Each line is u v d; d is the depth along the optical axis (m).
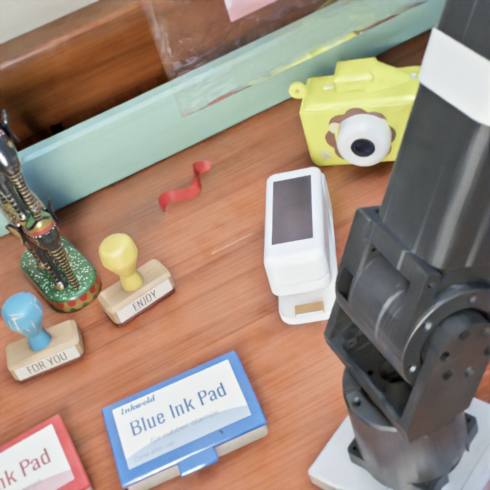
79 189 0.805
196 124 0.814
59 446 0.610
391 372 0.522
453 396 0.473
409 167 0.446
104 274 0.740
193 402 0.607
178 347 0.667
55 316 0.721
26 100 0.823
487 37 0.396
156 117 0.795
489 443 0.541
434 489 0.520
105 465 0.613
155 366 0.660
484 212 0.430
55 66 0.809
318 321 0.651
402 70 0.729
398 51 0.848
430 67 0.426
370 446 0.516
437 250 0.435
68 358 0.675
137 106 0.784
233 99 0.815
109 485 0.601
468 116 0.409
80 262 0.735
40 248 0.690
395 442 0.500
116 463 0.590
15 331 0.652
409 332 0.449
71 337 0.672
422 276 0.435
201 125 0.817
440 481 0.524
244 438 0.591
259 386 0.625
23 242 0.695
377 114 0.715
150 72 0.854
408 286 0.459
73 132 0.778
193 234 0.746
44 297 0.732
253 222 0.739
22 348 0.676
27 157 0.771
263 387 0.624
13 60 0.794
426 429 0.478
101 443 0.626
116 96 0.859
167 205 0.779
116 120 0.781
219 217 0.753
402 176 0.451
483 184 0.419
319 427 0.591
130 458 0.589
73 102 0.839
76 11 0.824
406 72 0.722
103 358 0.678
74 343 0.670
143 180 0.811
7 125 0.652
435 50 0.423
